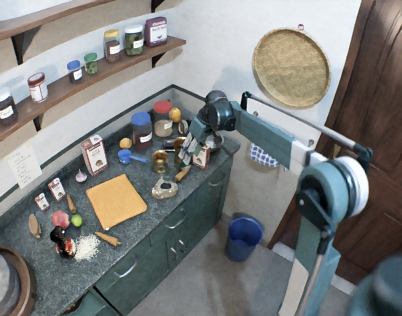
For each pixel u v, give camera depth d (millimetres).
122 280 1206
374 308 121
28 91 910
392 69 891
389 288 114
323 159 510
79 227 1115
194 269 1879
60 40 918
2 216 1009
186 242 1739
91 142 1239
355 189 408
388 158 1122
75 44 997
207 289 1767
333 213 404
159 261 1509
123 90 1399
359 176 421
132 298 1452
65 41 943
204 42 1384
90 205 1209
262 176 1664
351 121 1184
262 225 1927
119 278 1169
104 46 1139
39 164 1135
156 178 1360
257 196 1793
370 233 1420
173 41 1328
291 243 1988
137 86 1473
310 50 1034
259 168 1644
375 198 1285
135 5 1139
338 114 1188
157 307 1640
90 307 1175
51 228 1088
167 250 1504
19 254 897
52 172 1231
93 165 1298
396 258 134
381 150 1134
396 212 1212
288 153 624
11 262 897
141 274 1384
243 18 1154
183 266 1892
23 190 1098
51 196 1220
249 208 1917
